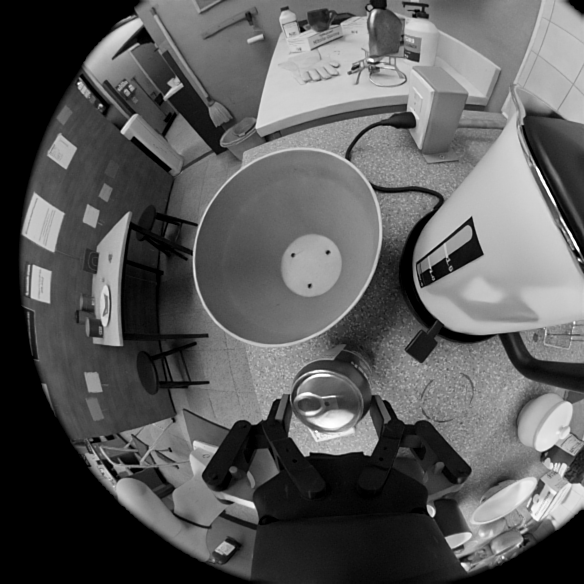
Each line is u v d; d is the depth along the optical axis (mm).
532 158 51
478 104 371
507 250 78
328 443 208
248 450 83
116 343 445
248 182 197
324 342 245
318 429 121
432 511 92
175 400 1045
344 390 129
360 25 472
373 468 65
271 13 530
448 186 283
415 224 249
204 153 1671
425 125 244
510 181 67
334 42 499
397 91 357
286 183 221
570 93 118
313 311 223
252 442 86
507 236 76
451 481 55
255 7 438
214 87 931
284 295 248
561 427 103
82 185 434
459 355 224
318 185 222
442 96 186
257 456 315
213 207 178
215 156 1617
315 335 133
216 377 1088
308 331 170
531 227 61
